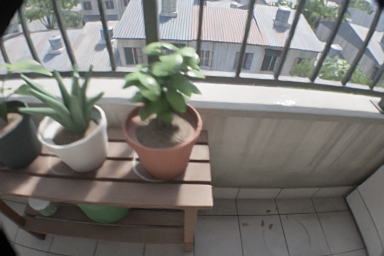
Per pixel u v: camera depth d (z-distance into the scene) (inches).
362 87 20.96
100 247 28.35
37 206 22.79
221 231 31.78
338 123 22.78
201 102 20.85
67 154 14.44
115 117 21.57
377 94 21.29
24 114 15.09
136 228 25.49
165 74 12.92
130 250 28.57
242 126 22.92
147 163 15.26
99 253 27.71
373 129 23.66
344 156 27.87
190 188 16.97
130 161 18.56
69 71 18.81
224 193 34.55
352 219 33.93
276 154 27.00
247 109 20.56
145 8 14.90
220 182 32.32
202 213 33.78
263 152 26.61
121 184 16.74
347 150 26.81
